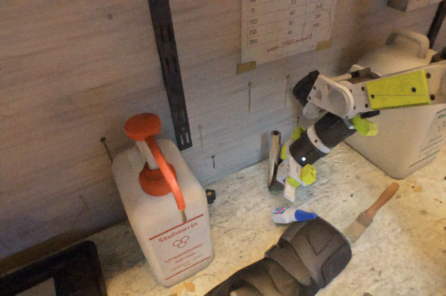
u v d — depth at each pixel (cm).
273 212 59.8
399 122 60.3
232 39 51.9
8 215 50.6
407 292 49.8
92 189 55.9
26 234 54.6
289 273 48.3
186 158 62.9
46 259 53.5
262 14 51.8
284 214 56.4
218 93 57.1
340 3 58.9
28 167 47.5
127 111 50.2
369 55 62.2
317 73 56.4
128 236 59.7
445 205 61.8
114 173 46.6
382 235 57.5
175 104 52.5
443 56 53.9
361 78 46.0
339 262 49.9
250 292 46.0
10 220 51.3
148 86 49.4
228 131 64.2
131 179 43.0
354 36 66.1
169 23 44.0
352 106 44.9
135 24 43.0
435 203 62.3
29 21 36.9
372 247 55.8
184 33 47.2
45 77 41.3
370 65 61.9
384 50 61.4
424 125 56.8
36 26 37.5
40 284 52.9
